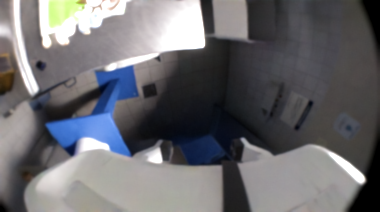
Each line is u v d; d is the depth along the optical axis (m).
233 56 1.535
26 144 0.336
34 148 0.412
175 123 1.769
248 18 0.812
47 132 0.728
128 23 0.222
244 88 1.496
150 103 1.431
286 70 0.785
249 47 1.194
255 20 0.753
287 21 0.578
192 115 1.843
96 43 0.209
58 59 0.172
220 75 1.710
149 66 1.221
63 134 0.263
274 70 0.938
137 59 0.447
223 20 0.643
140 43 0.257
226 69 1.710
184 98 1.616
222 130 1.802
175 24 0.267
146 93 1.347
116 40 0.228
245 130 1.268
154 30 0.255
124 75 1.133
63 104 0.914
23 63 0.109
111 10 0.179
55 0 0.093
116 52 0.241
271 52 0.908
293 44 0.617
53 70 0.173
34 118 0.560
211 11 1.177
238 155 0.078
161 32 0.264
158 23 0.250
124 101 1.272
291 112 0.787
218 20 0.692
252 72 1.275
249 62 1.277
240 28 0.532
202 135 2.264
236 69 1.559
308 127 0.573
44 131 0.662
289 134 0.818
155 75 1.295
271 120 1.093
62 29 0.140
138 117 1.448
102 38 0.211
